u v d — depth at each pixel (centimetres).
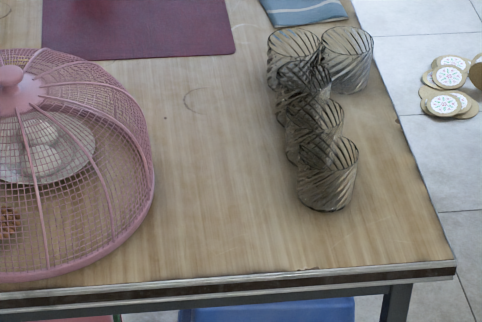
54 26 183.7
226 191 151.8
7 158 155.3
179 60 177.2
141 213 145.6
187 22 186.1
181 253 141.8
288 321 177.5
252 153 158.7
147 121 163.9
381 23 330.5
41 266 136.1
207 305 148.1
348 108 168.3
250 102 168.7
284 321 177.4
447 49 320.3
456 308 238.2
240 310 175.4
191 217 147.3
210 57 178.2
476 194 268.8
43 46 178.8
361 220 148.0
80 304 138.2
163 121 164.1
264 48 180.9
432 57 316.7
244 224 146.6
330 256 142.3
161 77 173.2
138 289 137.9
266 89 171.6
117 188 138.0
